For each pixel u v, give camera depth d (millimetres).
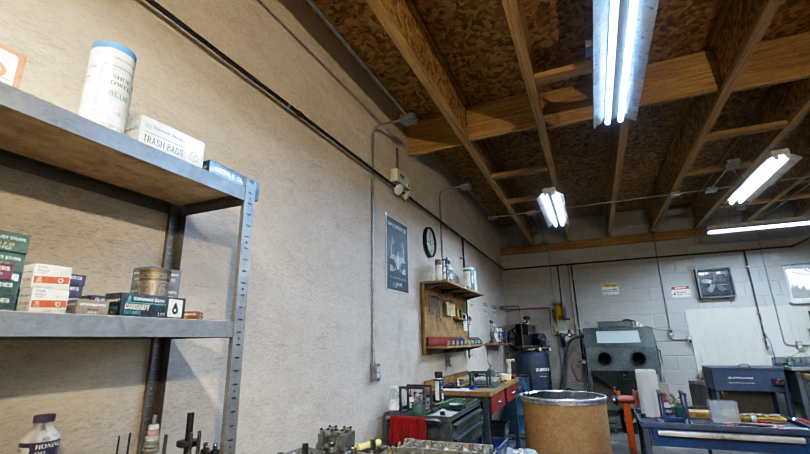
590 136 4438
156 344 1452
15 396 1091
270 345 1970
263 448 1850
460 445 1825
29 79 1209
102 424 1271
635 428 5955
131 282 1316
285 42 2383
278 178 2176
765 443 2221
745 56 2565
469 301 5314
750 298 6164
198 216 1688
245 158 1973
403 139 3903
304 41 2565
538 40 2998
